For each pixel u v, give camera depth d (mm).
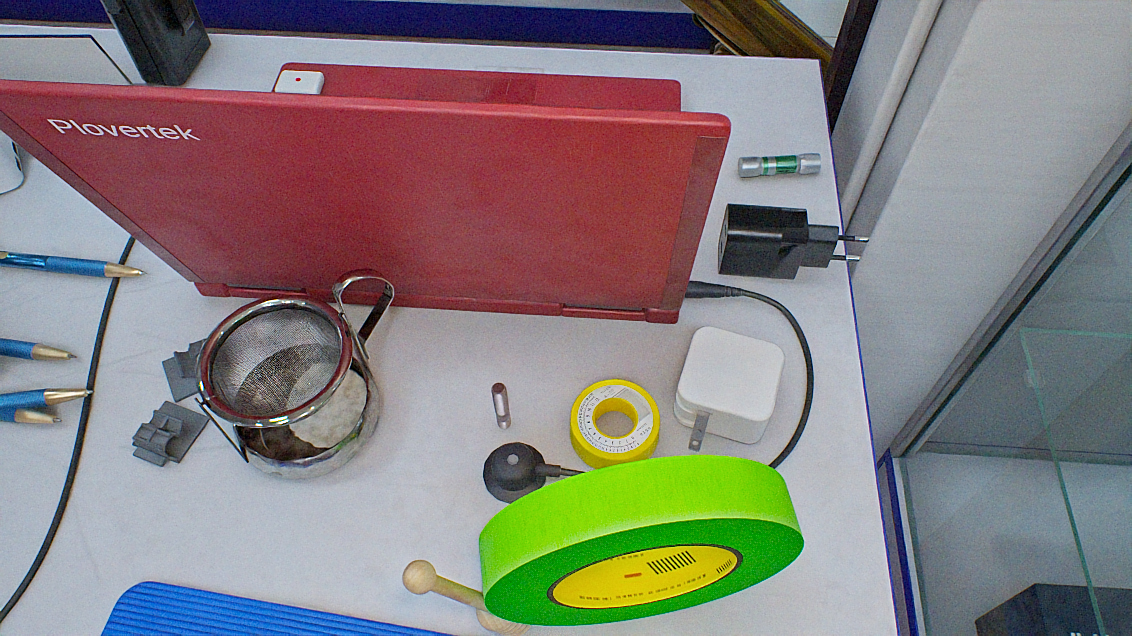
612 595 367
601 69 609
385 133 307
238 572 403
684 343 475
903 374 729
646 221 360
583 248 392
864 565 403
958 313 646
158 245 426
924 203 546
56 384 463
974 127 489
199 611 389
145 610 389
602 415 450
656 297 446
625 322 483
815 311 487
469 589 335
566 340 477
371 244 406
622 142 301
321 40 630
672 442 440
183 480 430
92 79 565
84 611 393
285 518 418
